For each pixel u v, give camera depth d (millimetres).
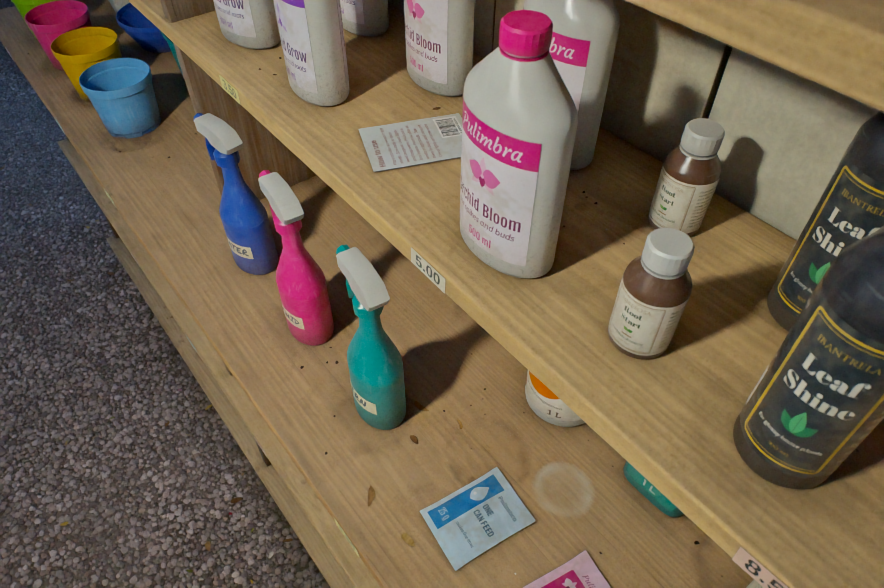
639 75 648
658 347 483
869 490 424
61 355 2049
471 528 744
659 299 446
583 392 476
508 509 761
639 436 451
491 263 556
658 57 621
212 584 1576
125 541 1647
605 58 572
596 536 745
